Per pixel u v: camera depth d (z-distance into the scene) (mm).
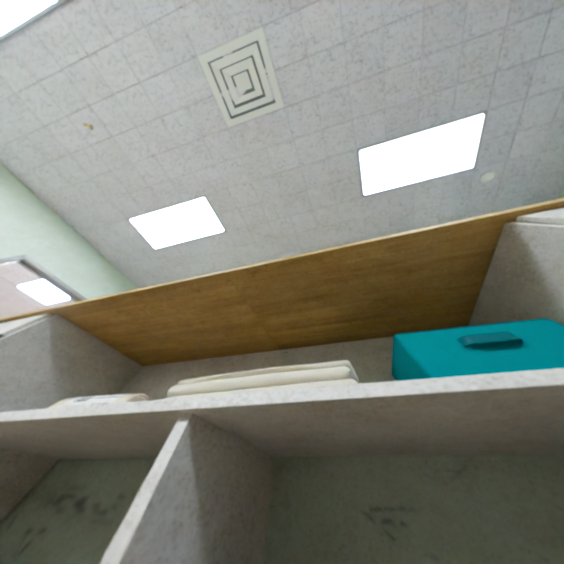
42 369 726
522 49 1444
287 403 283
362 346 829
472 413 285
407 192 2093
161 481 245
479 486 408
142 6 1376
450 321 768
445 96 1615
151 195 2199
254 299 724
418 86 1585
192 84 1618
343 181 2046
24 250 2001
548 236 432
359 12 1363
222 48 1486
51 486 620
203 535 274
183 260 2754
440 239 548
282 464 527
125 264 2832
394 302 711
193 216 2332
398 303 714
